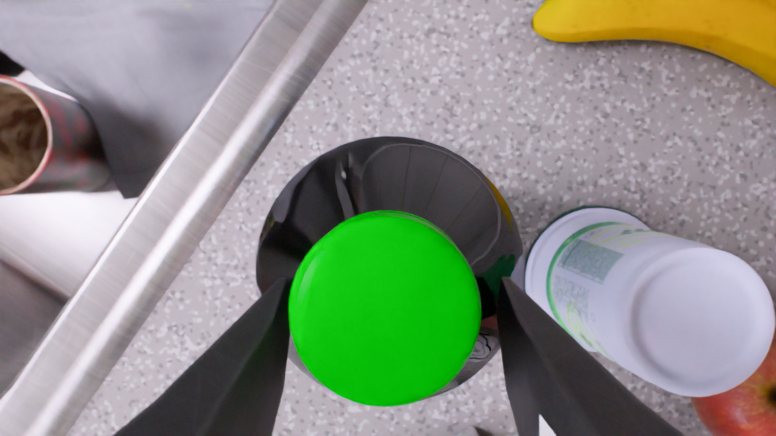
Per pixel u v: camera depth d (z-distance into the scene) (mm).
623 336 187
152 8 428
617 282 197
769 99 278
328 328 81
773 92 278
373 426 289
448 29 279
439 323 81
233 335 92
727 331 188
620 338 191
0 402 289
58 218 458
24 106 419
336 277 81
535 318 97
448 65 280
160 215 283
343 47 280
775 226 281
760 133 279
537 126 281
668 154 280
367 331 81
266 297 103
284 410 289
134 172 440
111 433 291
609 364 285
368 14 280
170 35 425
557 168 281
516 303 101
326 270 81
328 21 276
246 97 280
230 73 280
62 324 287
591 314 212
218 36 439
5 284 434
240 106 280
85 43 442
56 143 364
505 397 287
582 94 280
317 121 282
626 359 195
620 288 194
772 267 282
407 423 288
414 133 282
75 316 286
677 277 187
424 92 281
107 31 436
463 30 279
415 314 81
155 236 284
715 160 280
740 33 249
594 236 242
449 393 287
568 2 253
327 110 282
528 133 281
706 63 278
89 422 291
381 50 280
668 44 278
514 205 282
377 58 280
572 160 281
